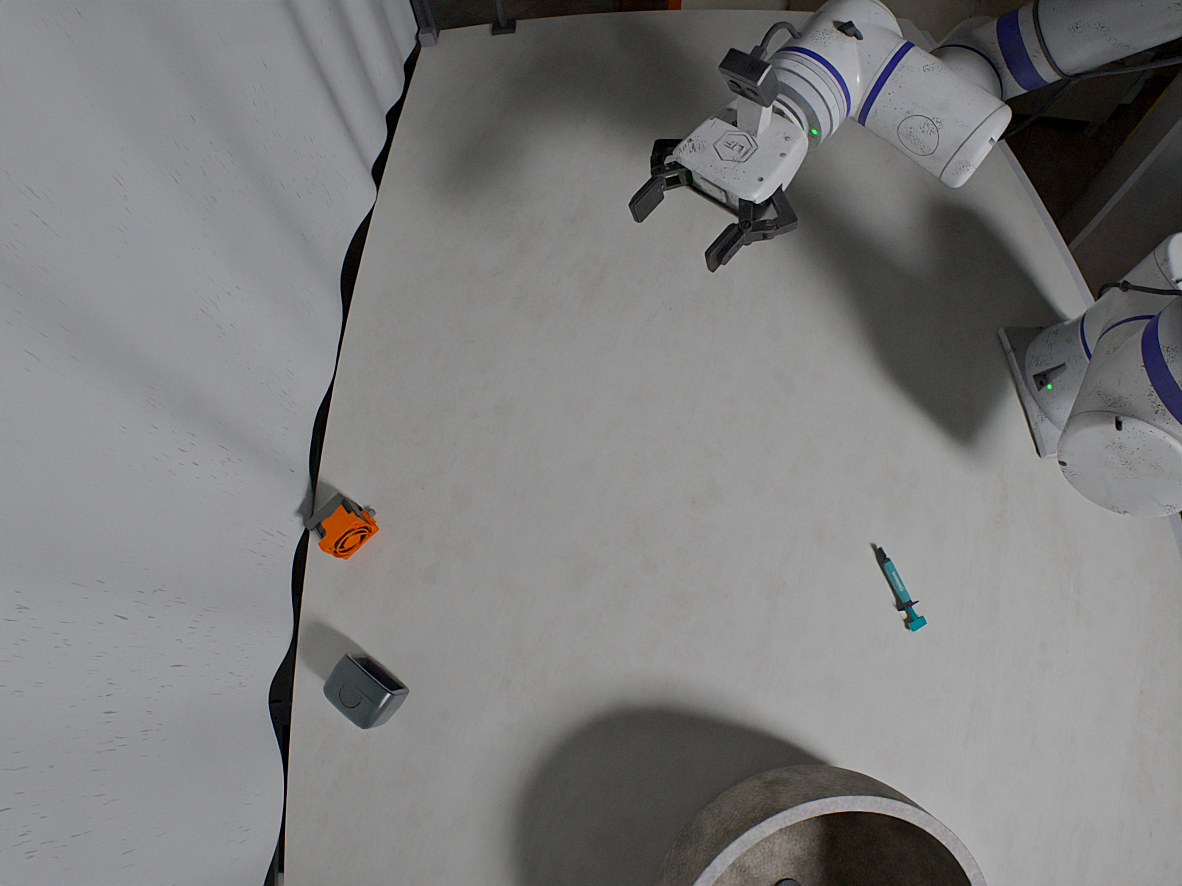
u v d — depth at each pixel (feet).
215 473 1.763
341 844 1.739
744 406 2.445
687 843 1.404
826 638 1.966
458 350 2.708
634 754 1.849
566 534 2.263
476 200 3.164
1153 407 1.264
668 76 3.584
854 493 2.215
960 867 1.117
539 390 2.571
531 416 2.516
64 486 1.164
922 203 2.905
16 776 0.863
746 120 1.517
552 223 3.025
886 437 2.309
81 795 1.007
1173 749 1.497
